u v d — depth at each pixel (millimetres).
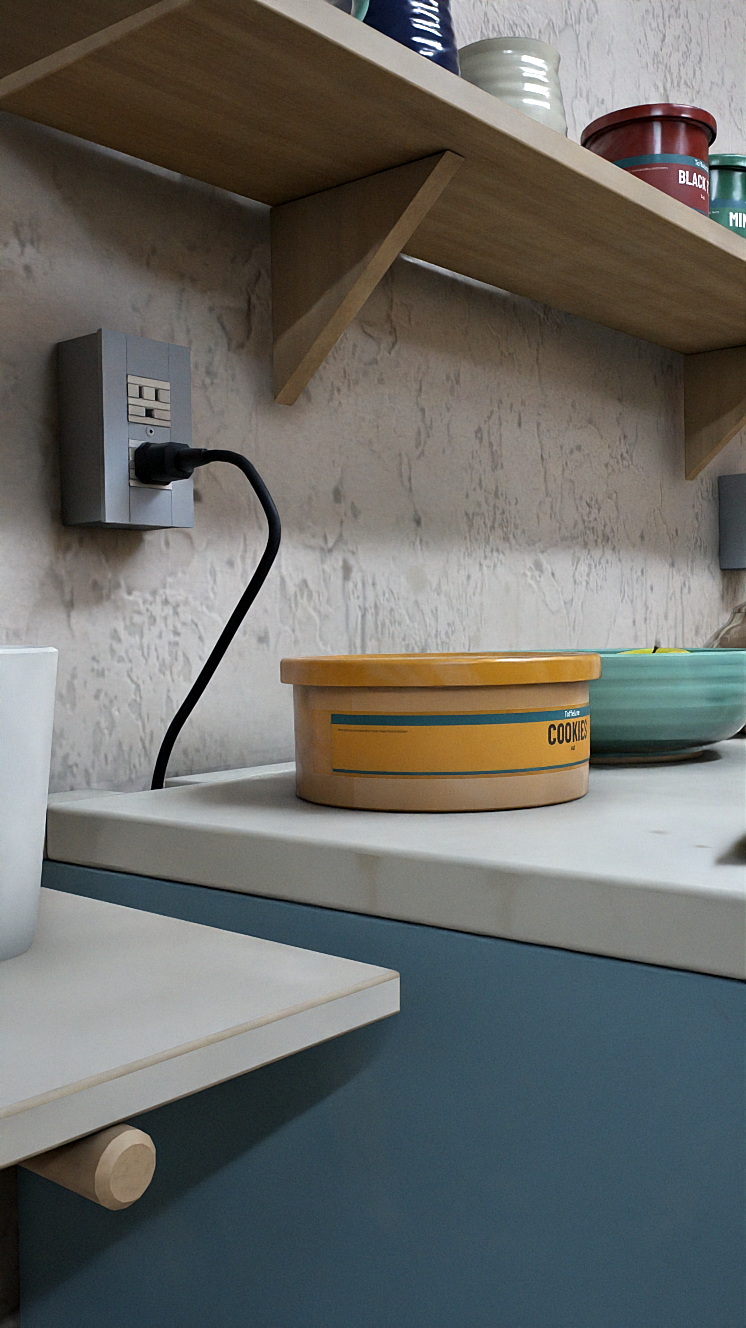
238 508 889
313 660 658
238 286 888
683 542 1433
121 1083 352
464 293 1100
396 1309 541
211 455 727
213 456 726
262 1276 595
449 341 1083
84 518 756
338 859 555
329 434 964
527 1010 493
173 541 842
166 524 777
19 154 748
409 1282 536
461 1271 518
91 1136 349
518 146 786
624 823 592
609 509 1301
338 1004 423
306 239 866
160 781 761
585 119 1261
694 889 447
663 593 1395
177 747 845
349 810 652
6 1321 743
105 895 664
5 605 742
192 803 689
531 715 643
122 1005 409
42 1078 344
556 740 654
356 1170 554
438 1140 524
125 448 753
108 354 743
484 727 633
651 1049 458
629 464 1334
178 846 625
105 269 798
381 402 1012
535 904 489
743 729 1067
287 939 577
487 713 634
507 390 1153
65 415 765
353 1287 557
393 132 760
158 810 664
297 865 572
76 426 758
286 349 882
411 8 779
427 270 1059
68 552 776
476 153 796
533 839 551
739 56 1549
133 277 815
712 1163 444
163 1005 409
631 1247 466
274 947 481
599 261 1035
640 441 1353
